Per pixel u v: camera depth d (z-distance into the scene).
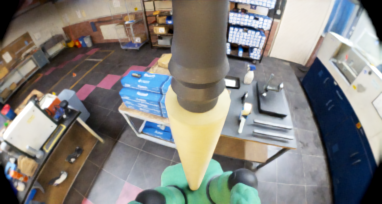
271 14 2.760
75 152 1.477
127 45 3.905
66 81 3.078
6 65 2.484
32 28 3.209
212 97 0.077
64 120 1.201
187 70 0.065
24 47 3.051
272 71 3.058
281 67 3.208
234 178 0.417
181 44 0.056
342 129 1.274
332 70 1.603
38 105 0.884
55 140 1.018
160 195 0.401
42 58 3.843
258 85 1.395
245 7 2.865
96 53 4.162
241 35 2.792
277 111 1.140
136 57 3.640
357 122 1.020
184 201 0.491
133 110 1.282
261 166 1.475
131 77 1.167
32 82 3.312
